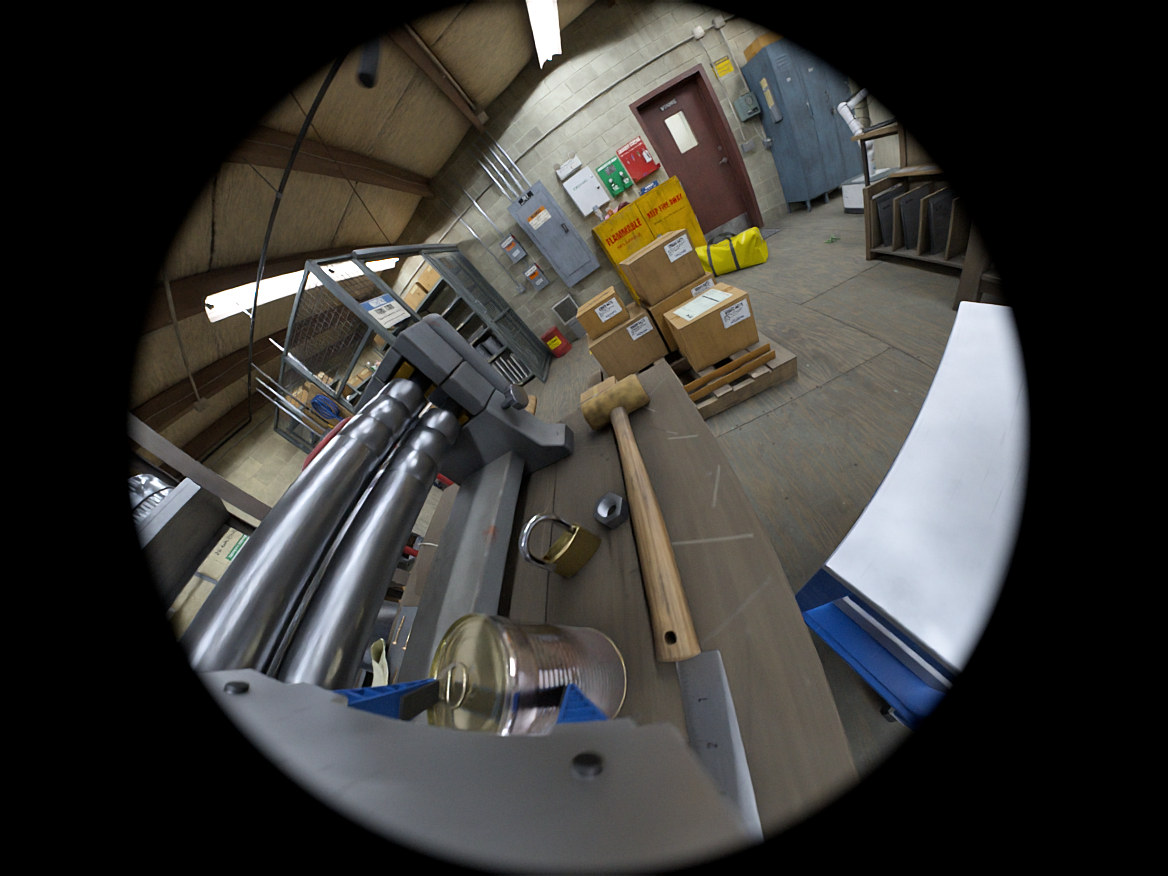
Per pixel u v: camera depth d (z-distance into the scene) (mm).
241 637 59
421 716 127
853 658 284
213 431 1344
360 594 121
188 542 252
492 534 239
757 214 2231
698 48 1084
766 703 80
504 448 333
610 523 215
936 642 68
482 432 312
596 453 310
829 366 888
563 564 201
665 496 211
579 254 2645
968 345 124
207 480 236
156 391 698
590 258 2687
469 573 214
